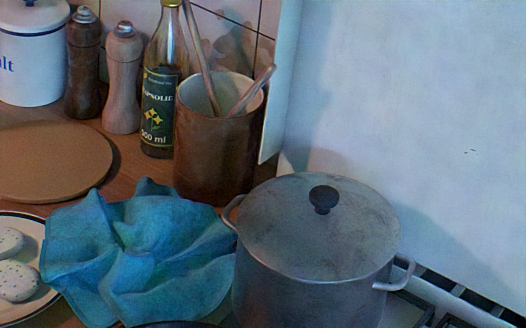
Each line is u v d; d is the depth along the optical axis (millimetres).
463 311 1360
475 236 1330
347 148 1384
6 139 1493
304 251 1182
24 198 1391
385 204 1293
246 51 1505
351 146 1380
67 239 1301
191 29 1453
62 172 1451
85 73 1554
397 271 1392
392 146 1347
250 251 1184
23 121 1553
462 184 1313
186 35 1552
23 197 1392
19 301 1241
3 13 1533
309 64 1369
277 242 1189
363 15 1303
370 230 1231
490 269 1335
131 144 1549
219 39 1522
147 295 1247
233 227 1255
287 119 1418
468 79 1260
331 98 1370
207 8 1512
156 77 1460
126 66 1514
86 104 1571
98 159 1489
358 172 1388
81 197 1426
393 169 1358
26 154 1471
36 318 1226
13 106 1581
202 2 1513
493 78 1242
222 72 1482
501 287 1336
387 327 1357
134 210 1367
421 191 1348
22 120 1555
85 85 1563
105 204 1397
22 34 1522
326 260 1178
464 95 1270
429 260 1378
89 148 1508
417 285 1383
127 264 1251
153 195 1389
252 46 1496
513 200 1284
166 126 1500
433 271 1406
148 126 1502
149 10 1571
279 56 1336
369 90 1336
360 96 1346
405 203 1367
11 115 1561
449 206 1334
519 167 1265
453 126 1292
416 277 1379
